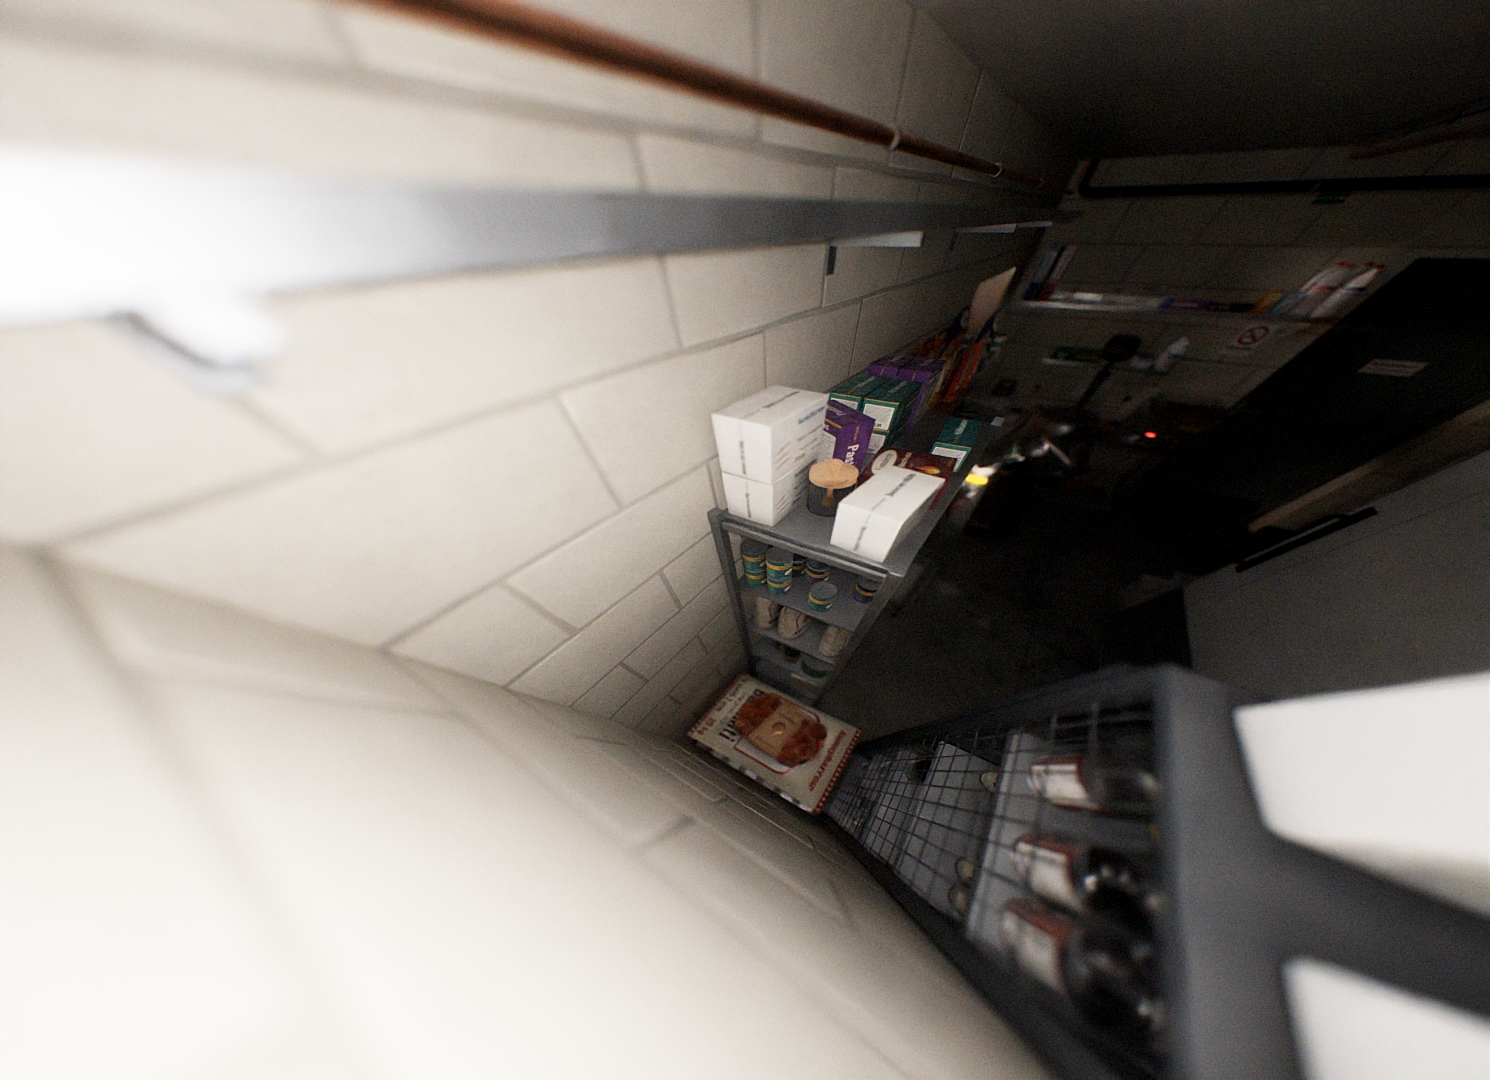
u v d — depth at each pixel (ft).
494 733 1.116
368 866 0.424
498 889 0.502
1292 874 0.831
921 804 2.616
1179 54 2.280
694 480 2.271
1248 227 6.531
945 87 2.240
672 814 1.336
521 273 1.059
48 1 0.499
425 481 1.138
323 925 0.338
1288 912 0.786
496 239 0.615
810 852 2.232
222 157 0.642
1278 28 1.972
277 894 0.346
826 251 2.147
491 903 0.472
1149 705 5.657
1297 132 4.585
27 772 0.323
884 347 3.695
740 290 1.763
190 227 0.409
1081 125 4.072
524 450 1.334
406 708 0.934
